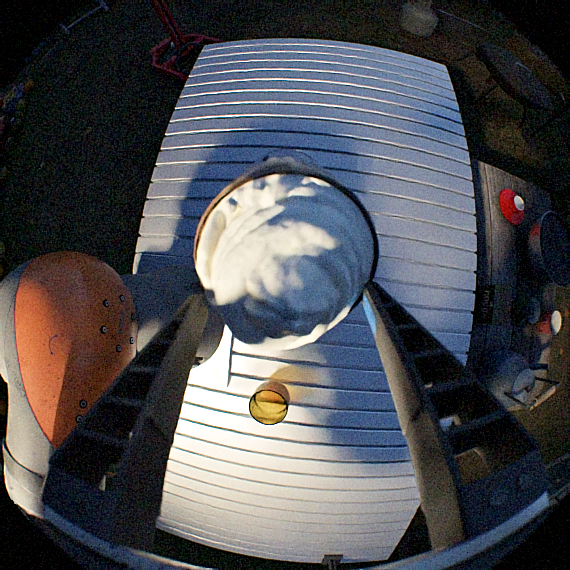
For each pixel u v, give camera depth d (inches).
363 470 21.46
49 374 5.72
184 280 19.97
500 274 27.03
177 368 2.92
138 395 2.78
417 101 22.80
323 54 24.15
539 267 22.86
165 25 40.51
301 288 2.75
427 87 22.79
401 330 2.98
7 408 56.94
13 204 60.73
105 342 7.58
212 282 3.63
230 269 2.94
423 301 21.92
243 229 3.16
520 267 26.75
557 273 21.70
